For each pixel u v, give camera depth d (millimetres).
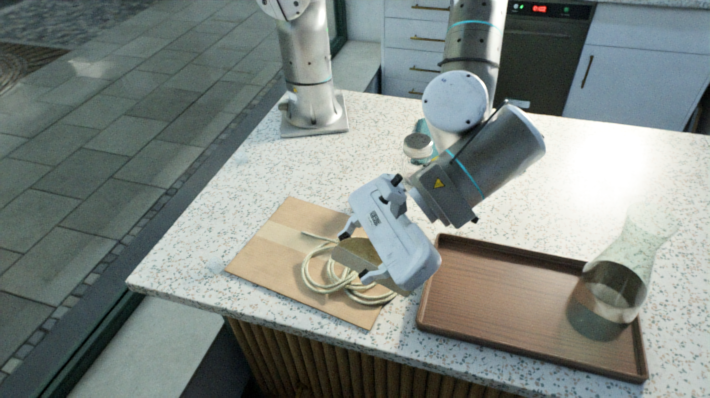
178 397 1124
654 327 734
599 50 2057
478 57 761
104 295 1379
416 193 658
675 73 2028
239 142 1966
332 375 1224
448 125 649
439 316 755
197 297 808
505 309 761
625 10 1917
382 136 1165
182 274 848
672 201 951
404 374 1091
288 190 1018
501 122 627
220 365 1344
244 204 988
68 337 1275
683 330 729
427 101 671
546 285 794
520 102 2332
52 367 1211
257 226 936
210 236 919
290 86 1132
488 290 790
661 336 722
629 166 1042
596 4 1943
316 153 1119
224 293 813
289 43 1041
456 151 640
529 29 2074
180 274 848
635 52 2018
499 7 787
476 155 624
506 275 813
